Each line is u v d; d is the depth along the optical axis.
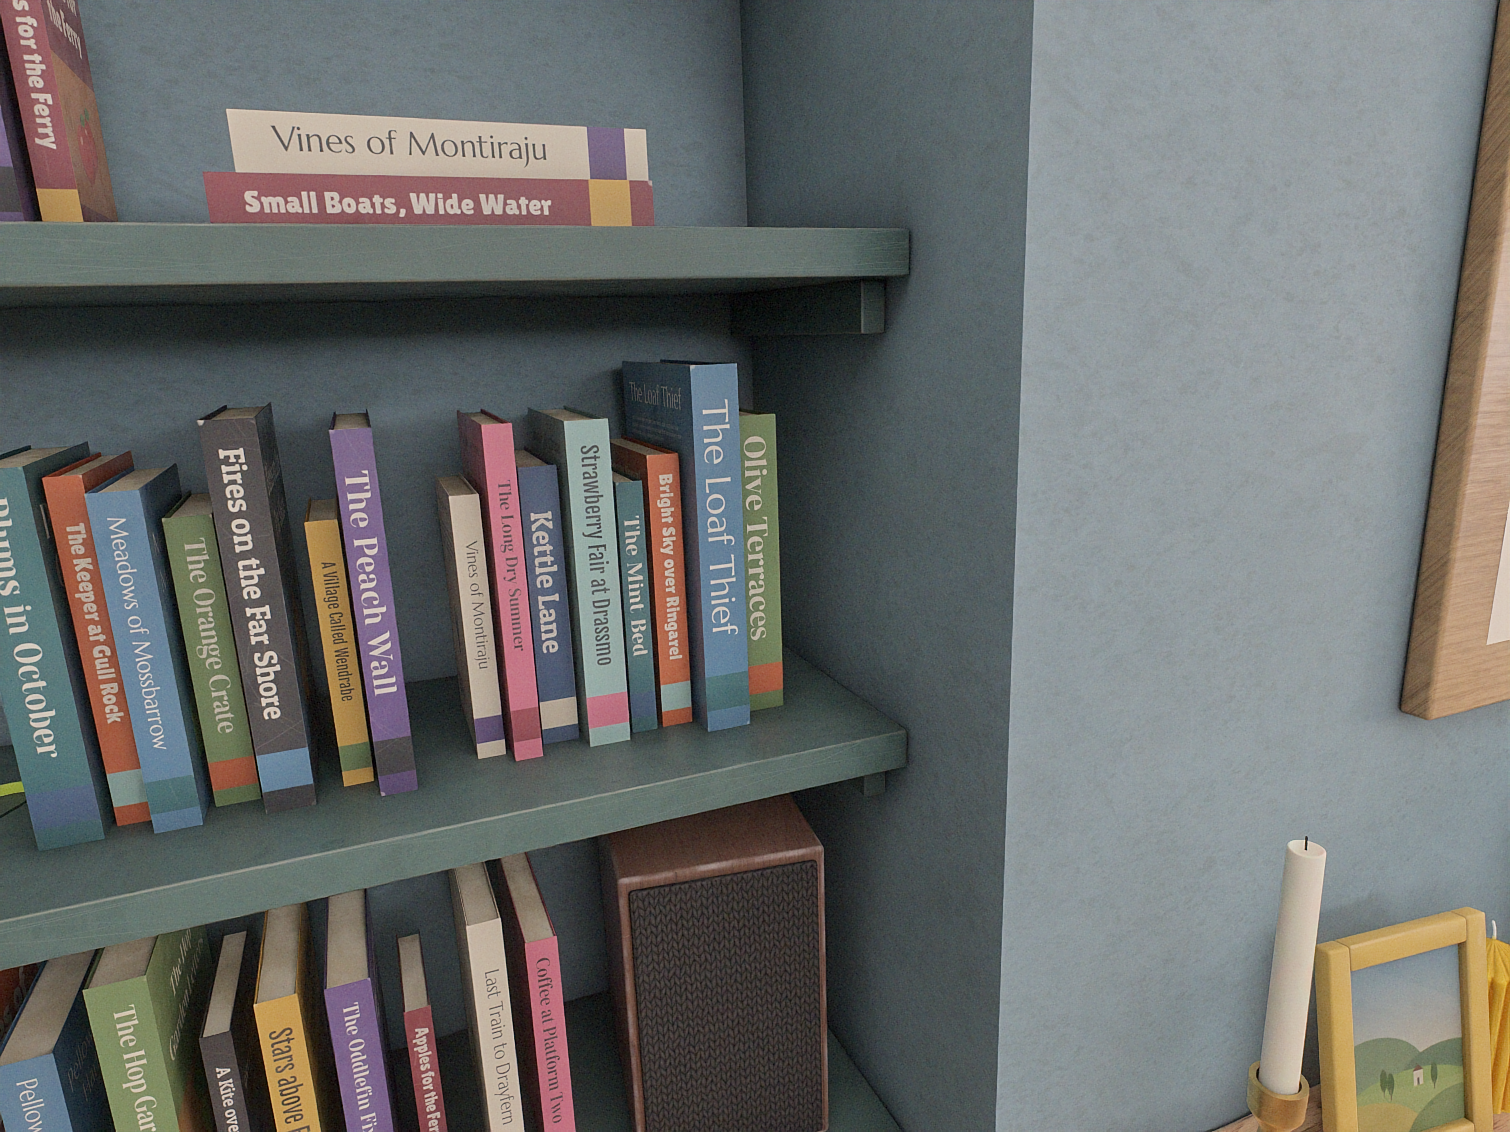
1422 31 0.572
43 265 0.434
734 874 0.683
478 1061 0.727
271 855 0.537
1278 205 0.558
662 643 0.680
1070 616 0.565
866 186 0.639
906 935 0.719
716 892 0.680
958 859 0.637
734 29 0.789
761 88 0.769
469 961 0.655
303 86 0.684
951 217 0.556
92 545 0.540
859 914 0.792
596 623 0.647
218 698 0.583
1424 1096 0.692
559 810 0.587
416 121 0.527
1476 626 0.679
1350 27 0.550
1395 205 0.594
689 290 0.711
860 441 0.690
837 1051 0.847
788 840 0.710
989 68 0.509
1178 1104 0.706
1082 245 0.513
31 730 0.535
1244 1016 0.713
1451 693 0.685
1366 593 0.663
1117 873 0.628
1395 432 0.639
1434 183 0.603
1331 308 0.592
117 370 0.678
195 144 0.667
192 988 0.684
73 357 0.667
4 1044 0.598
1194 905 0.664
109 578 0.529
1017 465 0.528
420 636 0.798
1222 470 0.587
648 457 0.646
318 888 0.541
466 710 0.705
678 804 0.618
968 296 0.550
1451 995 0.695
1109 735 0.598
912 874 0.699
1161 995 0.672
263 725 0.573
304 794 0.591
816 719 0.698
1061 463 0.539
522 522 0.632
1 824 0.582
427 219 0.535
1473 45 0.590
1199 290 0.550
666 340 0.823
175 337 0.687
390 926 0.842
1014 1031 0.623
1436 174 0.602
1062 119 0.492
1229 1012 0.705
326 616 0.591
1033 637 0.558
